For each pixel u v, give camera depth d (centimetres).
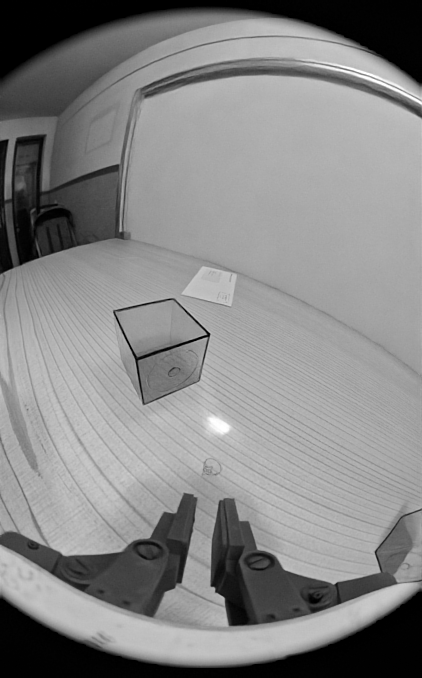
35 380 17.2
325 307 47.3
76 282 37.7
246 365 26.5
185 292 40.0
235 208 47.5
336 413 21.5
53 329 24.6
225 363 26.1
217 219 52.3
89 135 74.5
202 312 35.4
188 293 39.9
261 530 10.3
